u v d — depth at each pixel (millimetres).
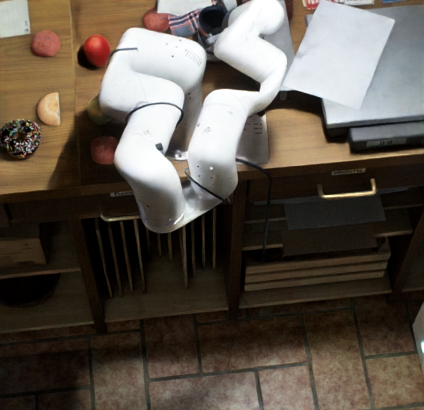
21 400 2871
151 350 2944
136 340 2958
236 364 2924
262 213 2485
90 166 2188
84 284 2663
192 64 1943
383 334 2970
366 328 2978
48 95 2260
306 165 2194
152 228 1861
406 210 2652
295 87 2195
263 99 1917
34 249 2514
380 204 2491
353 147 2180
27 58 2323
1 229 2462
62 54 2329
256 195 2306
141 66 1959
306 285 2933
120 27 2366
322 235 2610
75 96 2275
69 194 2188
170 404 2867
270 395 2881
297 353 2941
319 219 2468
